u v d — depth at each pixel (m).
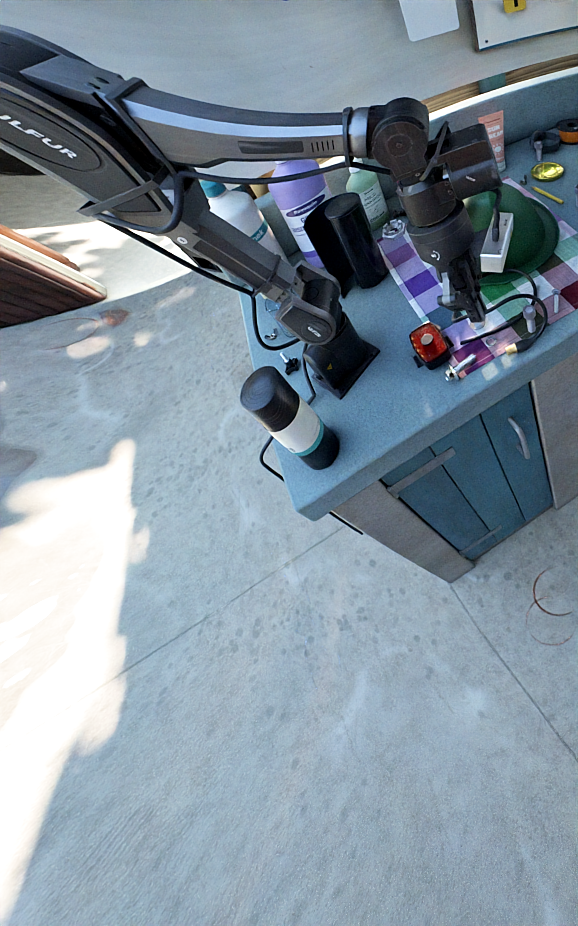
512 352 0.659
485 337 0.682
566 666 1.135
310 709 1.039
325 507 0.577
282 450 0.584
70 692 1.099
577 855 0.886
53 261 1.886
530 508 1.226
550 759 0.988
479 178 0.453
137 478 1.423
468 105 0.852
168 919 0.901
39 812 1.001
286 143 0.349
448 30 0.663
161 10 0.508
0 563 1.290
